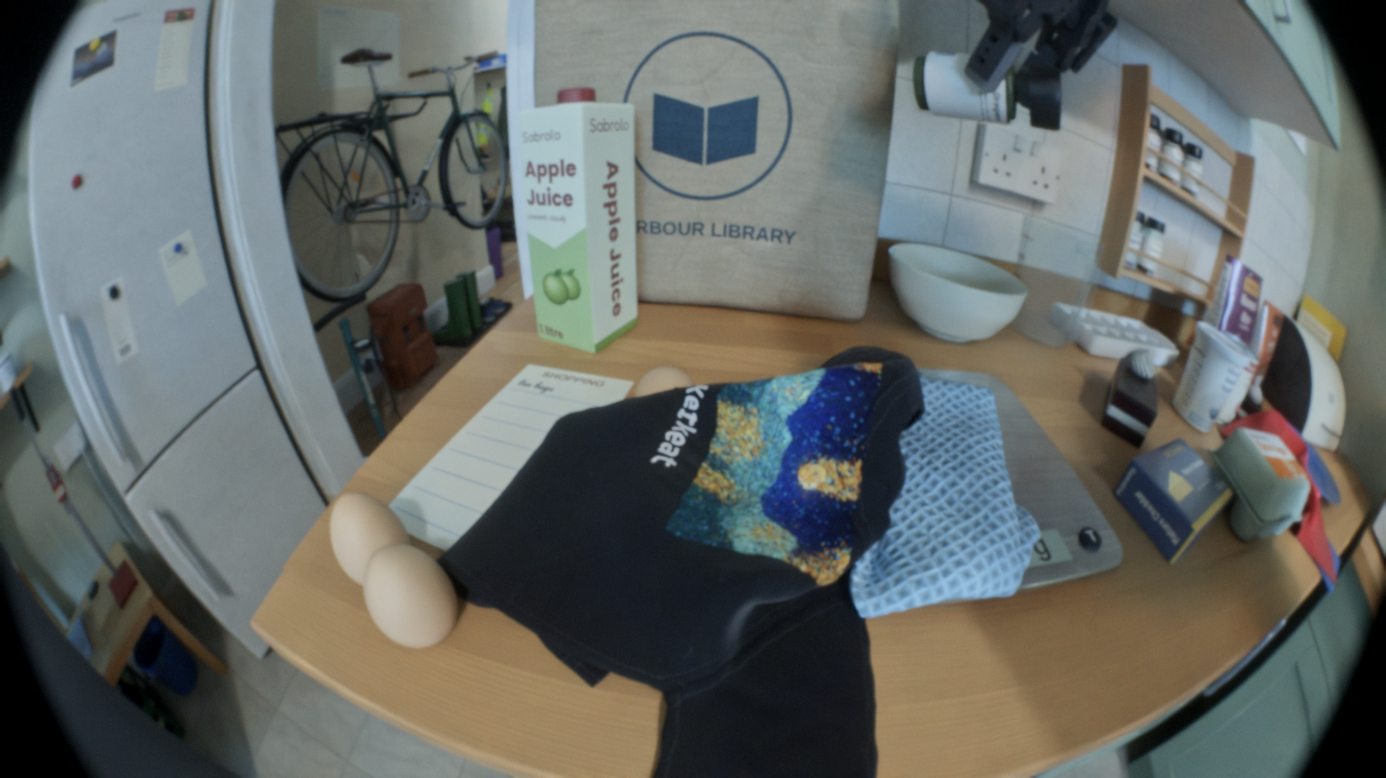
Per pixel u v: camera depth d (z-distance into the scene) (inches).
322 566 7.20
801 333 17.41
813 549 7.51
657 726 5.66
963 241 22.27
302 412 37.91
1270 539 5.45
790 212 16.30
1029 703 5.16
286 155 45.56
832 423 8.67
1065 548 7.25
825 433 8.68
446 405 12.67
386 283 78.80
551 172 12.69
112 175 9.17
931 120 19.13
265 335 32.07
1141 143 14.24
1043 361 16.42
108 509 17.37
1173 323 20.85
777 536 7.67
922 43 16.96
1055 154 17.49
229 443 27.86
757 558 6.87
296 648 5.40
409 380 77.01
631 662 5.89
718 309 19.16
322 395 41.13
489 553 7.36
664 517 7.68
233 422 28.48
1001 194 20.37
